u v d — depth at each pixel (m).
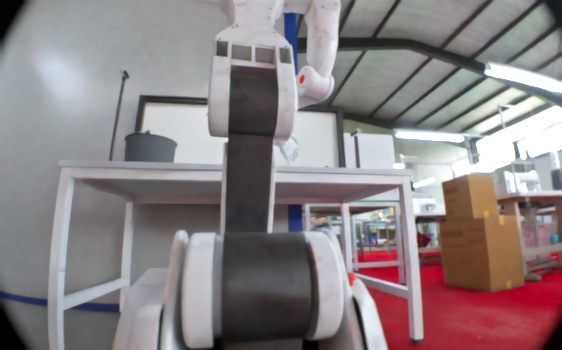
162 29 2.082
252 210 0.670
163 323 0.308
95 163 0.985
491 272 1.848
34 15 1.935
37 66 1.844
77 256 1.609
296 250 0.359
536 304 1.322
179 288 0.362
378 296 2.002
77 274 1.584
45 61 1.864
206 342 0.314
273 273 0.331
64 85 1.848
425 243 4.463
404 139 13.404
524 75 2.385
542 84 2.475
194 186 1.384
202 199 1.726
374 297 1.975
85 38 1.960
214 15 2.187
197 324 0.301
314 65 0.790
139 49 2.010
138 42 2.022
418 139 13.545
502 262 1.884
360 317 0.591
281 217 1.883
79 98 1.845
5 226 1.556
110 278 1.615
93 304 1.557
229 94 0.576
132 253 1.674
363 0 6.425
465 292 1.898
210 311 0.303
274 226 1.861
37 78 1.824
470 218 2.125
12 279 1.488
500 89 9.664
